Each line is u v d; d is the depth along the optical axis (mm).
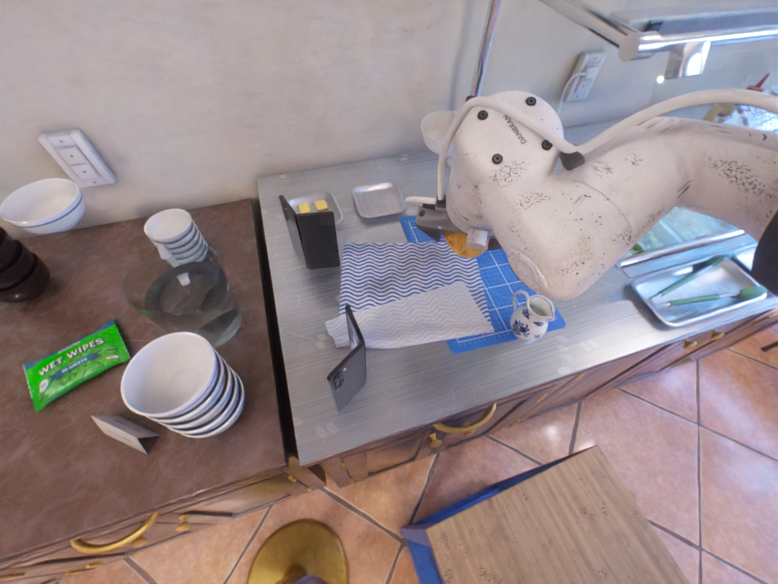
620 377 1142
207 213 898
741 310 706
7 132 660
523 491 609
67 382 609
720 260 763
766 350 1602
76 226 851
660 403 1452
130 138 734
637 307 701
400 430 547
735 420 1421
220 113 750
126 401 437
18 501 524
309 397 572
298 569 1052
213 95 719
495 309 683
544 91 965
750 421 1421
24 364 633
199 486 544
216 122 762
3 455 559
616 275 748
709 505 1241
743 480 1292
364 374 549
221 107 742
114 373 644
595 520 587
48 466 553
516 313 623
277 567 1070
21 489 533
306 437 536
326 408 563
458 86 873
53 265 784
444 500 1221
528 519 585
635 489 1262
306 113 808
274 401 625
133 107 692
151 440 580
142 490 538
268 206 836
